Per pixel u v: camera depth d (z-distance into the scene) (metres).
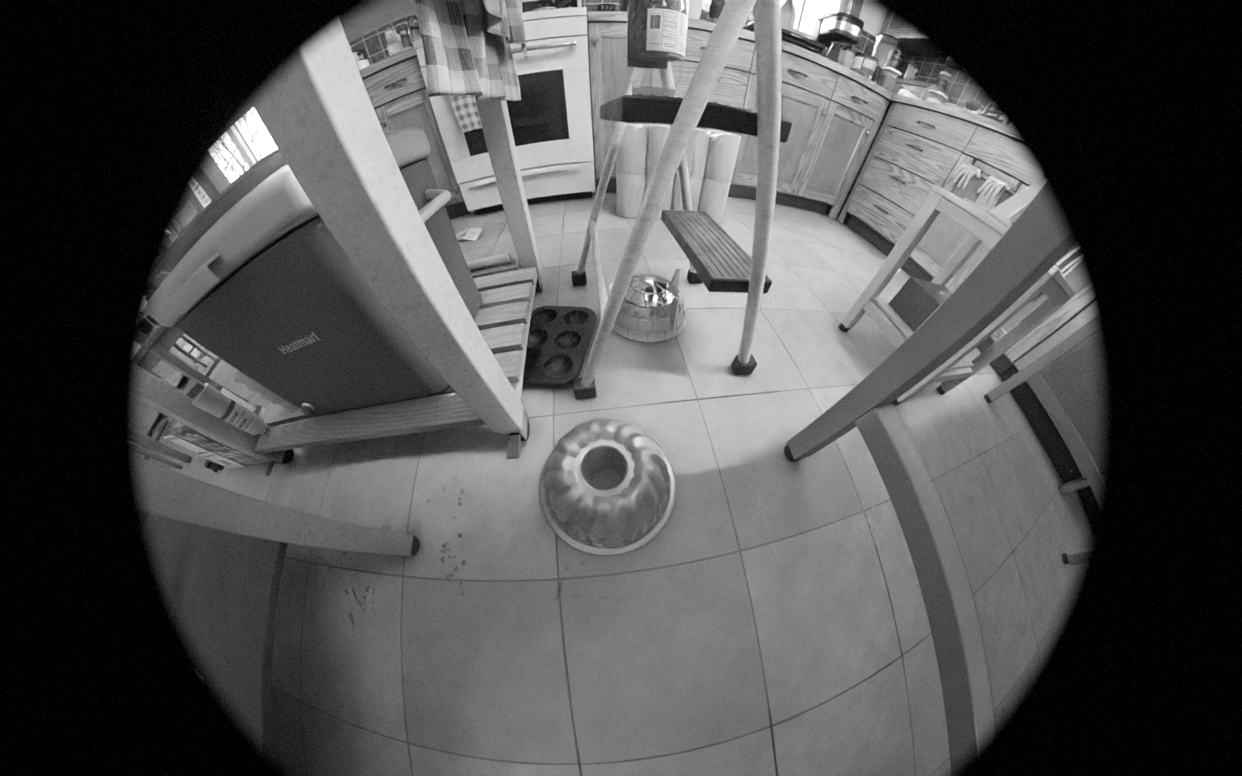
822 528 0.384
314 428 0.360
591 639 0.316
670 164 0.185
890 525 0.371
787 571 0.354
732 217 1.092
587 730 0.245
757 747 0.215
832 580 0.337
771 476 0.437
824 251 0.966
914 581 0.309
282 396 0.294
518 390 0.427
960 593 0.136
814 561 0.357
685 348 0.594
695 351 0.590
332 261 0.163
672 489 0.430
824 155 0.957
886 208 0.924
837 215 1.419
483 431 0.489
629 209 0.992
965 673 0.094
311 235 0.133
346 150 0.071
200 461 0.414
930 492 0.196
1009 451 0.420
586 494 0.335
